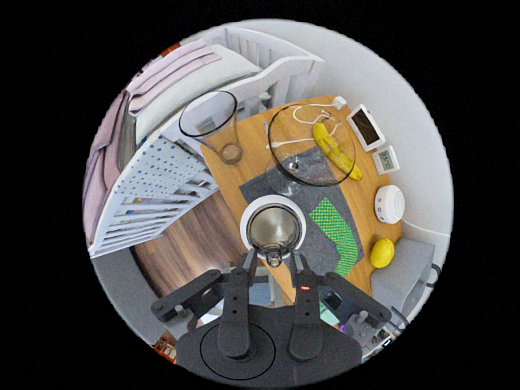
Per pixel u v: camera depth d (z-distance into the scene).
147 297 0.678
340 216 0.261
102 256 0.361
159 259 0.964
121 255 0.641
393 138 0.202
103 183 0.154
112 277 0.377
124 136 0.256
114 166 0.176
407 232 0.266
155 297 0.786
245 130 0.258
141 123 0.197
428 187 0.140
